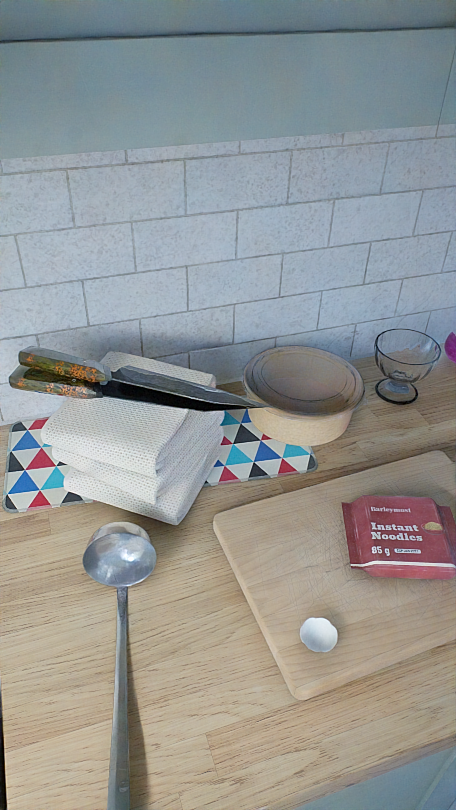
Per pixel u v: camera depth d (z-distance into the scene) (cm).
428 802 93.9
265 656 66.6
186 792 56.3
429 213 96.2
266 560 73.6
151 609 70.6
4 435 92.7
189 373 80.1
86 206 78.2
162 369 81.2
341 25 44.6
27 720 60.8
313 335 104.1
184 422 75.5
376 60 46.2
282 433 90.9
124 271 85.5
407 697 63.5
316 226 91.0
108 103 42.1
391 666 66.0
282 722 61.3
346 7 43.9
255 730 60.6
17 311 84.0
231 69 43.3
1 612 69.9
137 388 77.8
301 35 43.4
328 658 64.2
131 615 70.0
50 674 64.5
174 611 70.5
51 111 41.2
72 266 82.6
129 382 75.9
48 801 55.4
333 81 46.1
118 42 40.0
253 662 66.0
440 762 84.5
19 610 70.1
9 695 62.7
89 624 69.0
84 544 77.5
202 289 91.4
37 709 61.7
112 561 74.3
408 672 65.5
